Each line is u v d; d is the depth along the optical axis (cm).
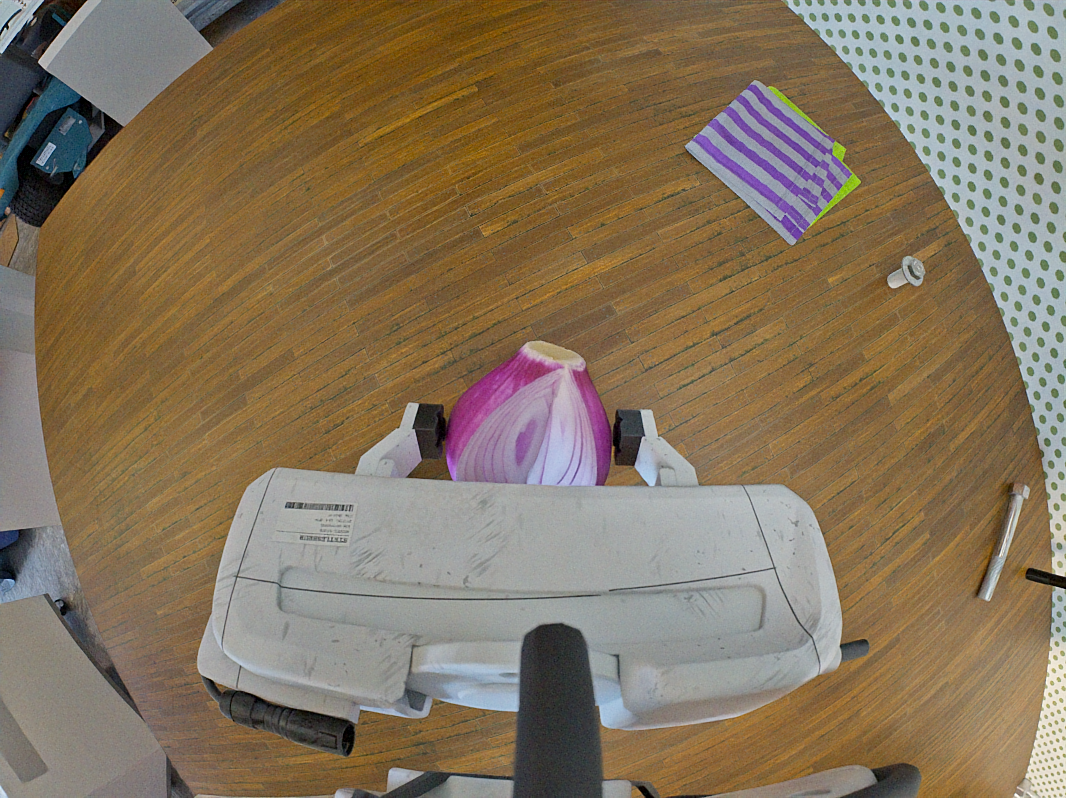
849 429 32.5
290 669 9.7
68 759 56.6
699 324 34.3
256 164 39.4
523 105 37.2
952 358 31.8
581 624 11.3
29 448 73.5
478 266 36.1
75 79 53.8
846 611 31.1
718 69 36.1
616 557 12.6
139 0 53.4
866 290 33.2
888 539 31.2
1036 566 27.9
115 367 39.2
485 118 37.4
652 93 36.4
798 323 33.6
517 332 35.4
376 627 11.1
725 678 8.8
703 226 34.9
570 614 11.5
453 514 13.7
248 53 41.9
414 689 12.0
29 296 84.3
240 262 38.3
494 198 36.5
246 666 9.8
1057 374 24.5
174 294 38.9
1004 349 31.0
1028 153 18.3
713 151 34.7
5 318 65.9
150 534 37.0
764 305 34.0
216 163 40.1
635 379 34.4
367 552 12.6
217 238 38.9
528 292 35.6
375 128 38.3
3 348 57.4
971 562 29.7
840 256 33.7
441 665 9.4
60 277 42.3
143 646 36.2
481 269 36.1
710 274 34.6
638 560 12.5
